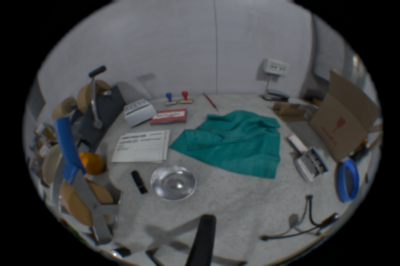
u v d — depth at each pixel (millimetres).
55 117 218
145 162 219
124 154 227
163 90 441
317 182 138
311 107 403
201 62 349
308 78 361
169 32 222
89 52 168
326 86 368
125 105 431
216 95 454
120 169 200
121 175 189
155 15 133
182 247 76
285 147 232
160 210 139
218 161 214
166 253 57
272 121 303
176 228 112
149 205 145
